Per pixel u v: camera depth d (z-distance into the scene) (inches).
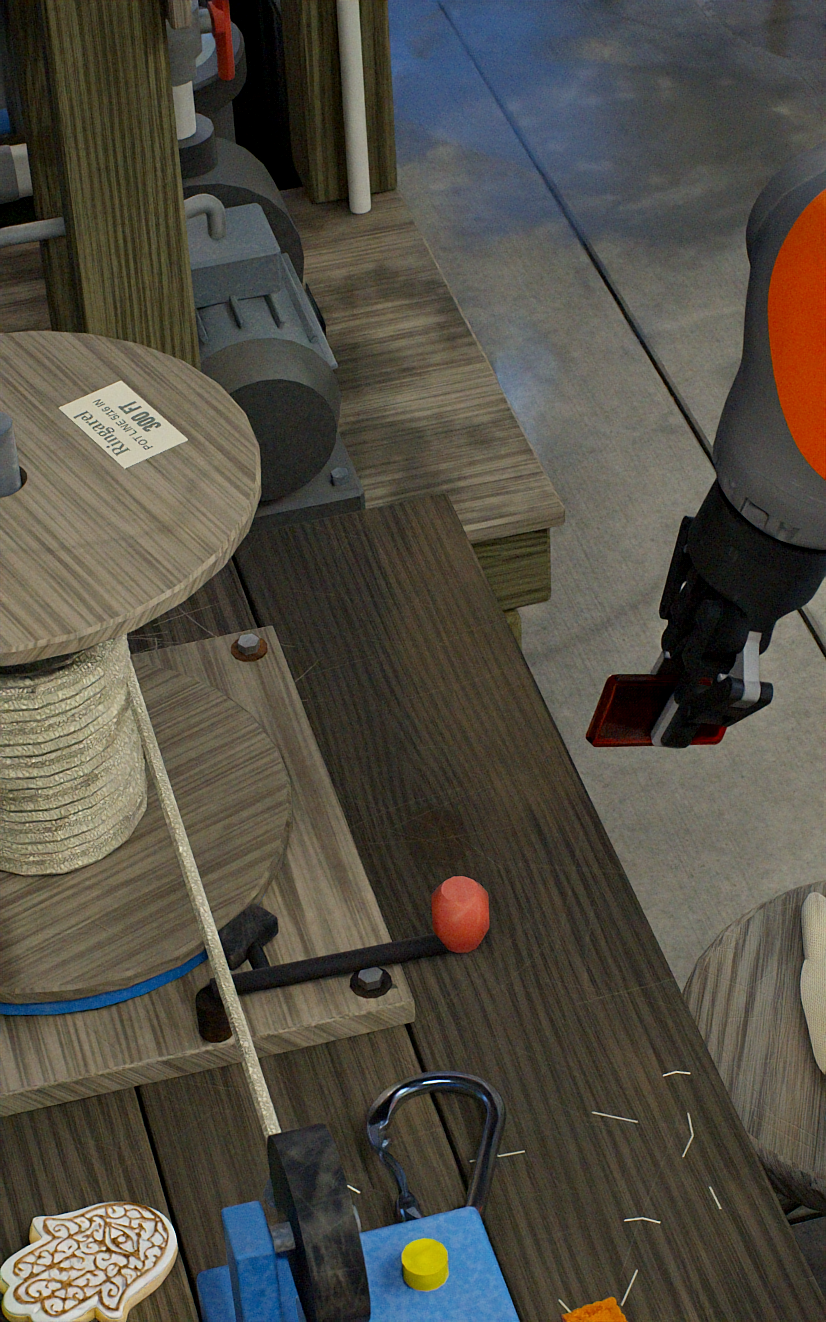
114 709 65.79
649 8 165.13
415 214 150.26
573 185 151.54
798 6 164.64
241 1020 58.58
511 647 76.18
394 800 72.20
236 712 71.48
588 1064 65.64
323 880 69.27
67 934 66.25
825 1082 83.12
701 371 139.06
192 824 68.68
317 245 115.18
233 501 62.09
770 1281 60.98
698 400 137.37
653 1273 61.30
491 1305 55.53
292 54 114.73
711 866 114.93
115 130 88.76
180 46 100.49
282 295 100.73
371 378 108.39
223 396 64.88
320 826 70.62
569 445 135.26
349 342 110.16
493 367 140.05
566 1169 63.47
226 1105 65.26
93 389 65.32
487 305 143.90
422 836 71.23
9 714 64.38
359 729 74.15
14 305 113.15
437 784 72.54
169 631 77.30
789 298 57.04
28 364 66.16
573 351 140.72
